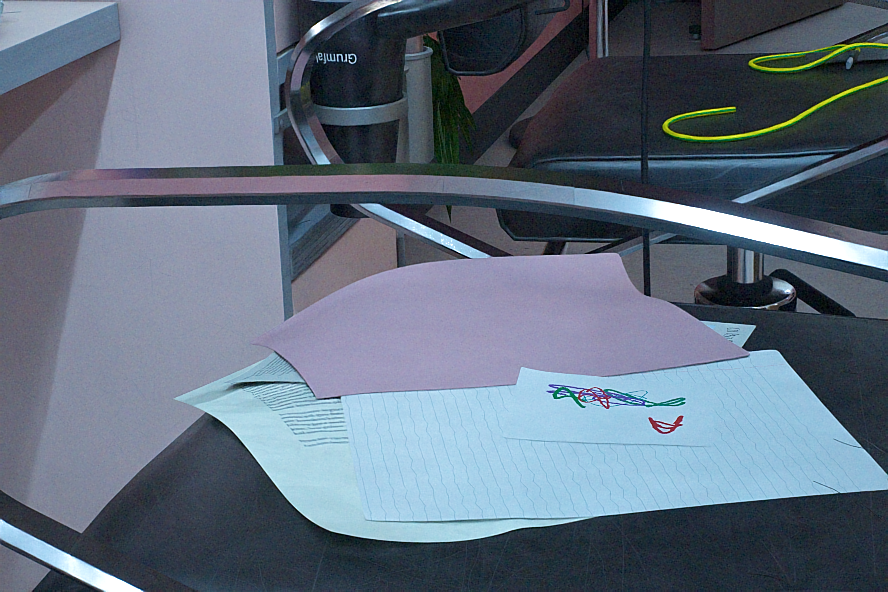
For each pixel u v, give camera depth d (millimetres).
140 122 1527
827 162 1817
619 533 966
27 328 1612
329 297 1324
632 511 987
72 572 873
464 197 762
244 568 922
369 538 936
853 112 1955
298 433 1064
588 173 1894
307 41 1347
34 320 1608
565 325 1254
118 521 988
